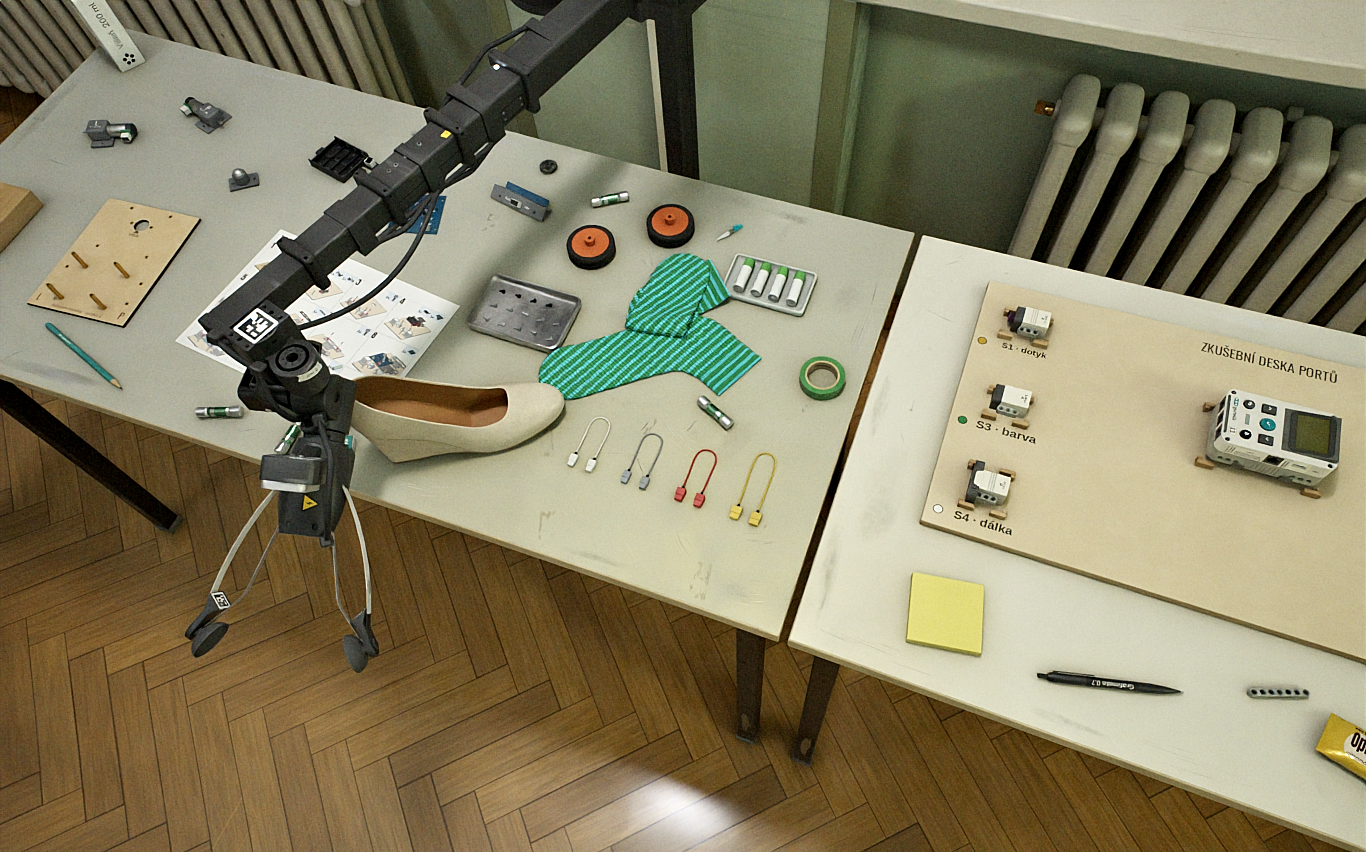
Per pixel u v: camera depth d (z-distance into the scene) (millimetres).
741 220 1338
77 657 1821
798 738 1526
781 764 1670
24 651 1832
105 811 1686
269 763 1710
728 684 1739
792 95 1505
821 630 1044
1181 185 1405
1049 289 1256
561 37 1118
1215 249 1589
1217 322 1219
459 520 1128
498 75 1094
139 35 1569
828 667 1166
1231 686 1002
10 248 1359
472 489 1147
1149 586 1043
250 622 1839
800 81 1478
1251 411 1084
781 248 1310
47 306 1301
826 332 1238
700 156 1688
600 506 1129
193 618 1848
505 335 1240
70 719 1766
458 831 1641
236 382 1236
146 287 1311
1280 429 1071
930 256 1291
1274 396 1151
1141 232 1599
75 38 2093
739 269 1290
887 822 1619
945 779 1649
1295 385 1157
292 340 942
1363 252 1395
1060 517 1086
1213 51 1181
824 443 1158
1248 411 1084
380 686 1767
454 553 1889
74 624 1853
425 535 1910
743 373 1209
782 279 1263
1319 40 1167
